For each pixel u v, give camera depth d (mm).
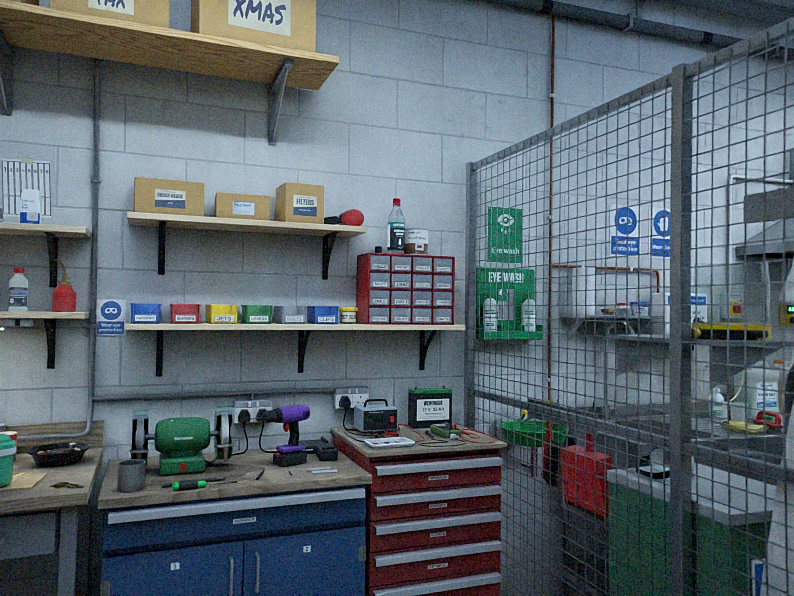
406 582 2379
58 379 2430
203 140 2627
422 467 2372
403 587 2359
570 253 3255
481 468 2494
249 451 2637
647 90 1928
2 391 2366
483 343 3072
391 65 2925
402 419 2918
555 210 3228
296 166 2762
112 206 2503
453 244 3023
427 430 2676
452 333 3014
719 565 1709
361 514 2277
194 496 2065
